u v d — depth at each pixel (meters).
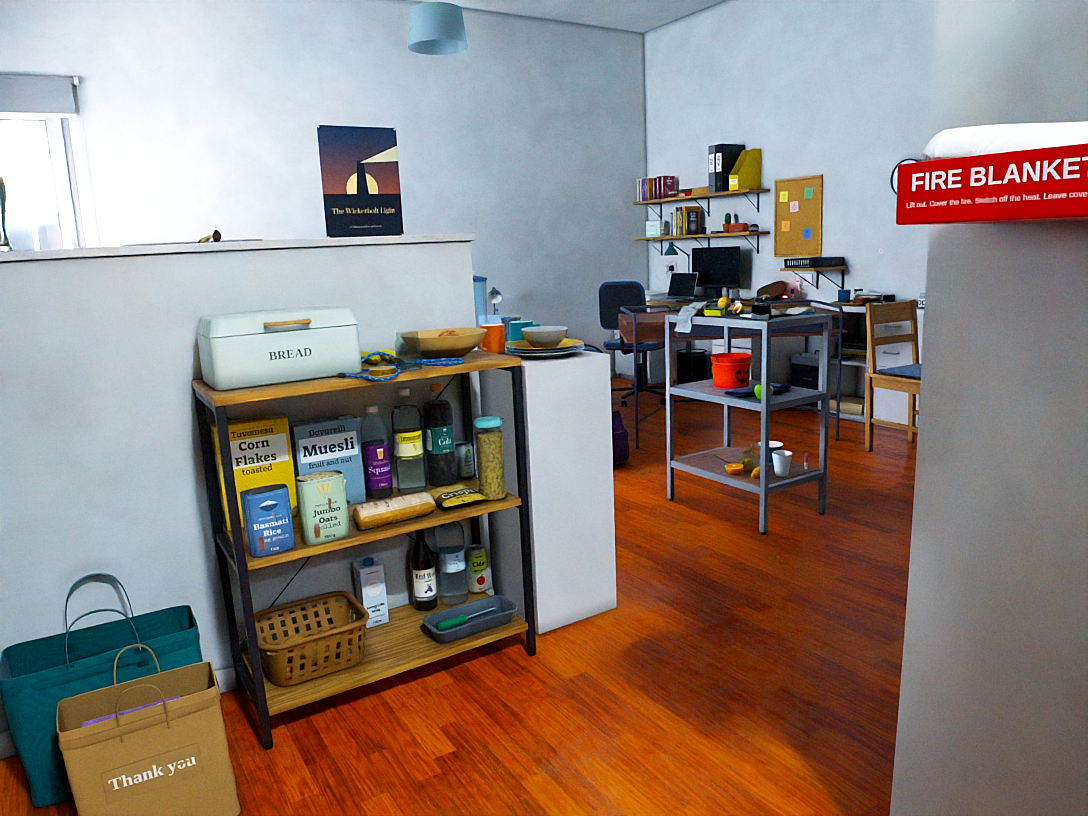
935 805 1.309
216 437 1.956
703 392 3.343
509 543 2.490
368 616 2.060
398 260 2.245
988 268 1.105
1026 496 1.106
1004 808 1.199
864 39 4.974
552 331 2.338
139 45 4.701
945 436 1.202
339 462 2.143
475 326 2.415
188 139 4.941
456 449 2.371
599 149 6.680
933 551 1.248
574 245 6.692
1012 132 0.860
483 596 2.448
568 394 2.330
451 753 1.843
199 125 4.963
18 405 1.784
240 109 5.082
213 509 2.035
